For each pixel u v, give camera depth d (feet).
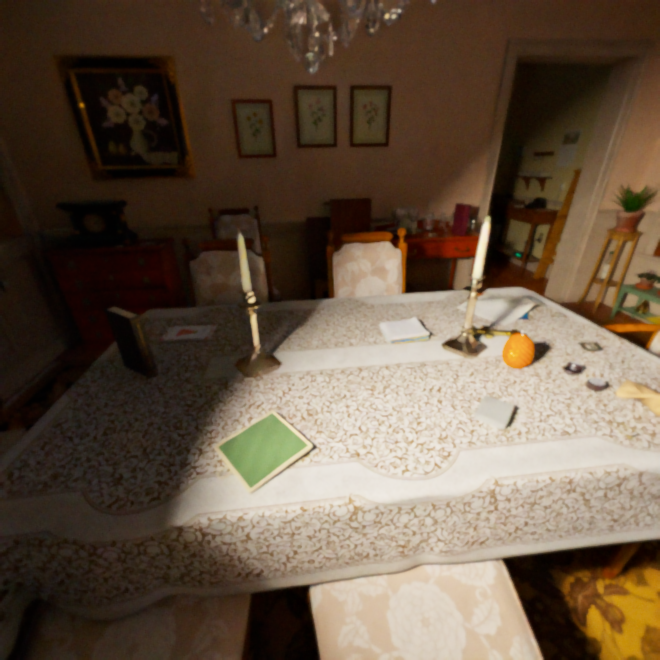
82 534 1.868
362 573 2.381
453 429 2.543
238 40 7.131
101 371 3.346
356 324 4.207
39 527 1.908
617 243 9.914
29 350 7.738
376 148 8.386
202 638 2.137
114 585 2.090
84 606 2.123
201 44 7.092
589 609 3.543
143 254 7.891
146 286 8.240
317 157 8.328
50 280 8.515
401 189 8.906
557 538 2.451
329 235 5.040
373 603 2.276
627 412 2.676
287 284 9.763
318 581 2.358
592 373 3.165
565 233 10.624
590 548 4.095
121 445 2.458
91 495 2.090
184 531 1.942
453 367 3.299
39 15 6.614
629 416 2.634
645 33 7.911
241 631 2.220
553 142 12.655
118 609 2.153
